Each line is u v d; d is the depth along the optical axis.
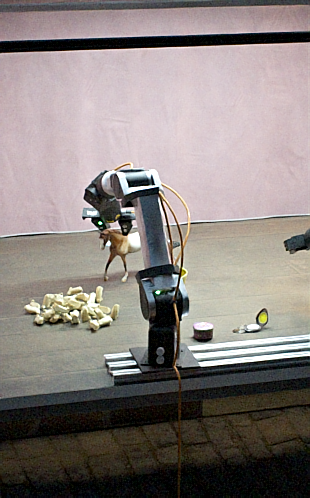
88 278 2.999
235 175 3.451
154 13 3.236
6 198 3.300
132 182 2.478
